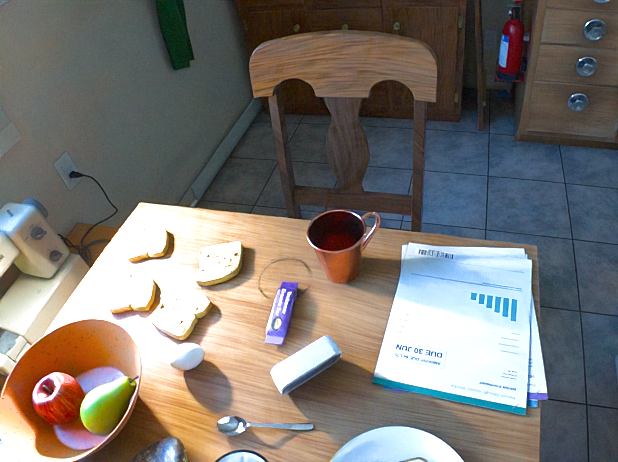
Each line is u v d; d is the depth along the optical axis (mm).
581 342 1397
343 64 970
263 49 989
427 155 2177
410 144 2257
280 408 634
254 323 743
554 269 1612
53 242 1160
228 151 2404
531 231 1755
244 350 709
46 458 559
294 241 860
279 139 1143
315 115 2572
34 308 1109
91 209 1534
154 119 1805
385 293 748
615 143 1998
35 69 1228
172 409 653
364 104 2380
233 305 775
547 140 2108
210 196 2192
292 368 609
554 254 1659
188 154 2073
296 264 819
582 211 1787
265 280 803
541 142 2126
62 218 1412
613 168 1939
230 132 2406
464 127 2299
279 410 632
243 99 2518
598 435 1187
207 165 2224
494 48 2357
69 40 1331
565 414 1248
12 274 1243
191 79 2015
